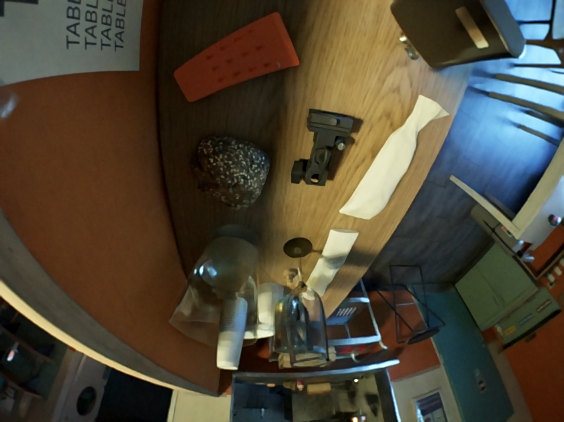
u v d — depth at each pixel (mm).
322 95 212
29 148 61
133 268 217
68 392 659
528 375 895
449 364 1317
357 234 351
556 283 951
